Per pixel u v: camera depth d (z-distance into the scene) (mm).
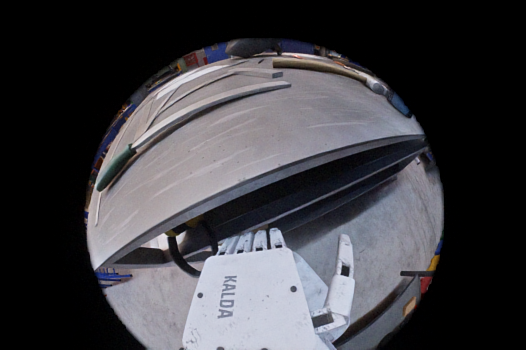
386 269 797
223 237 297
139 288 884
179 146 105
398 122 109
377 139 94
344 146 90
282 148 91
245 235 166
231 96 117
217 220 311
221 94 119
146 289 883
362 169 328
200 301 69
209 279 86
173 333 736
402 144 366
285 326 52
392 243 858
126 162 108
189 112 110
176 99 161
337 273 85
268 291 73
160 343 664
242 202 320
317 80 149
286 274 83
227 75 176
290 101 116
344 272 84
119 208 91
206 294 74
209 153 96
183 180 90
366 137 93
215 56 2379
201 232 304
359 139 92
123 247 79
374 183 793
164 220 81
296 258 593
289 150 90
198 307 65
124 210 89
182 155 100
